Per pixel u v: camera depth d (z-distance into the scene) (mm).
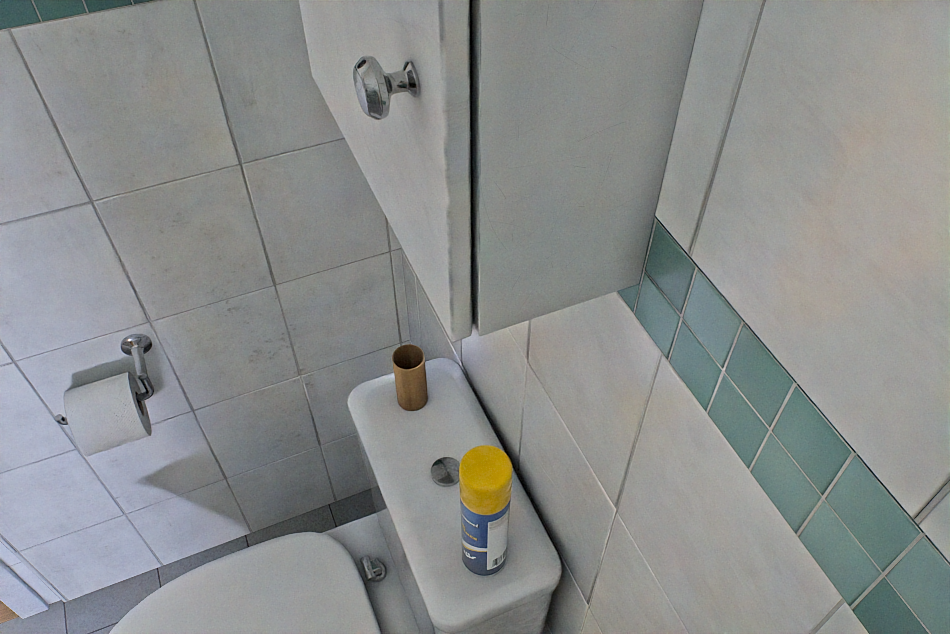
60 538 1576
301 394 1559
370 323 1491
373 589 1347
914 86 319
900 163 337
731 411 525
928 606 404
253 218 1209
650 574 751
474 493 809
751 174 431
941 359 348
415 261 581
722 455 554
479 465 818
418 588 973
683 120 475
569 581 1022
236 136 1097
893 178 342
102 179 1062
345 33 566
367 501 1904
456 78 396
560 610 1111
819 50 359
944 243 328
